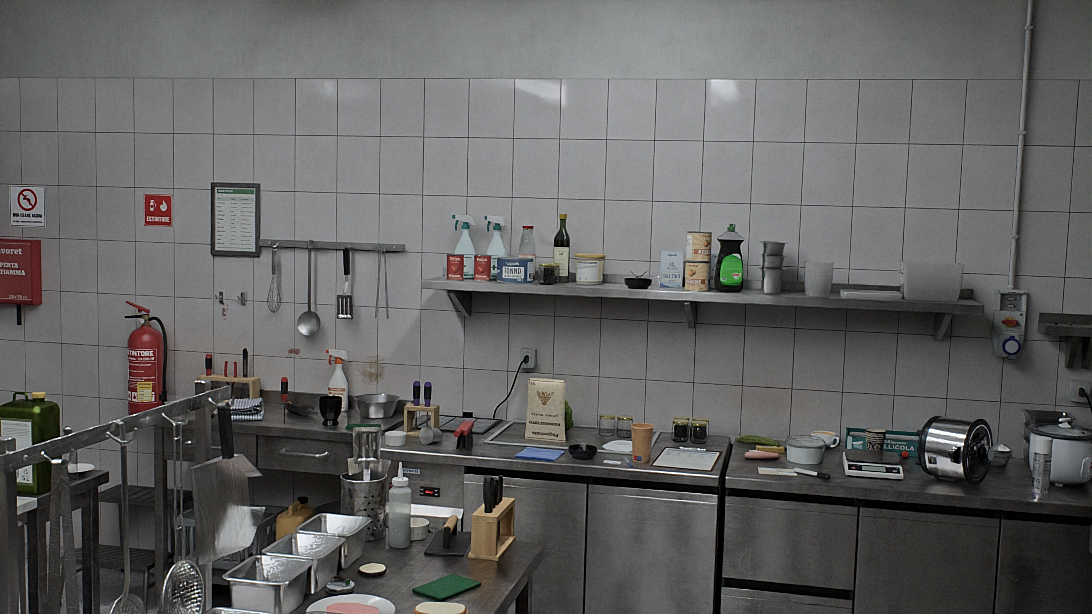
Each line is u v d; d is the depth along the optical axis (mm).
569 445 4260
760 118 4394
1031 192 4195
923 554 3729
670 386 4571
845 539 3782
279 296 4862
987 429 3831
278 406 4890
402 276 4791
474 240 4704
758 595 3867
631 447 4198
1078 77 4122
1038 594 3658
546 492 4007
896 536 3743
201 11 4889
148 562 4713
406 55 4697
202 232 4986
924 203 4284
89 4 5009
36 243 5146
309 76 4803
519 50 4586
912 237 4306
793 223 4402
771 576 3851
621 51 4492
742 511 3853
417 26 4674
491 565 2853
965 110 4222
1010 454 4091
